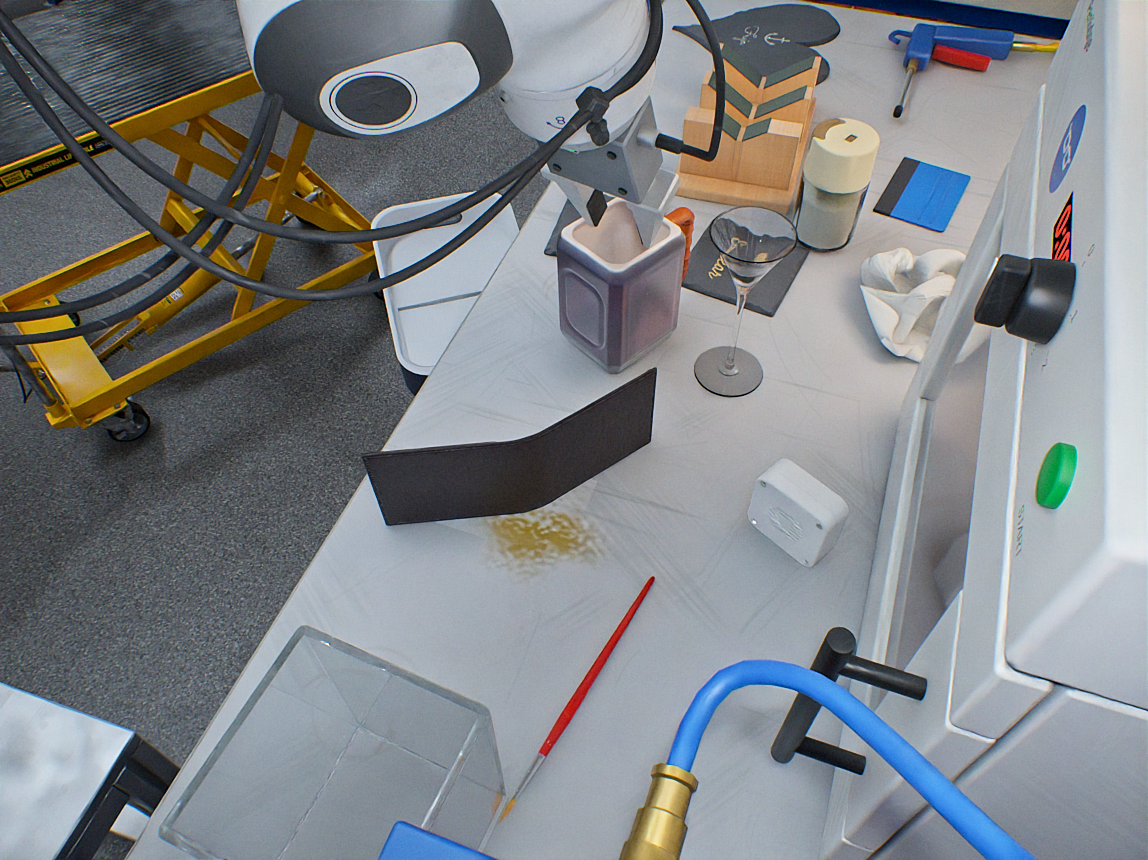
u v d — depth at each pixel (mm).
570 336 730
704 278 790
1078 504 239
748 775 526
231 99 1460
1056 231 346
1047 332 306
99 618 1539
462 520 640
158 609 1548
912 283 776
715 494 651
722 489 654
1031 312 303
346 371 1893
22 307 1871
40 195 2291
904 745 235
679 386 717
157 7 1592
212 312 2011
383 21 346
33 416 1826
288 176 1667
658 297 683
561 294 702
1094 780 299
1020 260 306
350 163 2359
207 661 1487
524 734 543
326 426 1799
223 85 1437
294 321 1989
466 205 385
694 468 666
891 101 970
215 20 1560
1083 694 263
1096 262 285
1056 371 295
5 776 703
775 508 597
